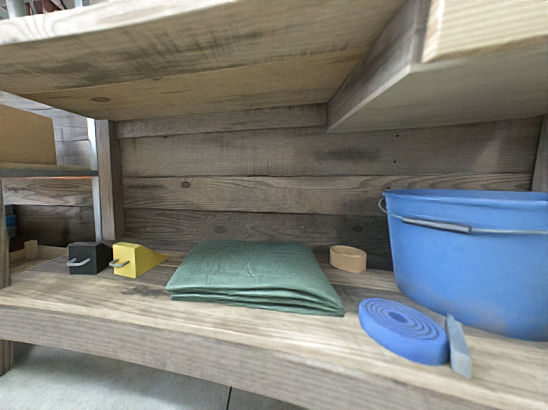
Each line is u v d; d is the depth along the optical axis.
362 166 0.766
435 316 0.455
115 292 0.544
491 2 0.255
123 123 0.942
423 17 0.296
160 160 0.964
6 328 0.538
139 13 0.343
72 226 1.127
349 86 0.521
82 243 0.655
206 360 0.410
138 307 0.481
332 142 0.783
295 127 0.783
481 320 0.421
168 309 0.473
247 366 0.390
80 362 0.620
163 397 0.518
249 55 0.439
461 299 0.431
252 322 0.428
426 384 0.332
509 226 0.376
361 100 0.449
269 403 0.502
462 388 0.322
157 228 0.999
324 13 0.332
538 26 0.248
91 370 0.594
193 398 0.513
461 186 0.705
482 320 0.421
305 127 0.801
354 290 0.541
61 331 0.497
